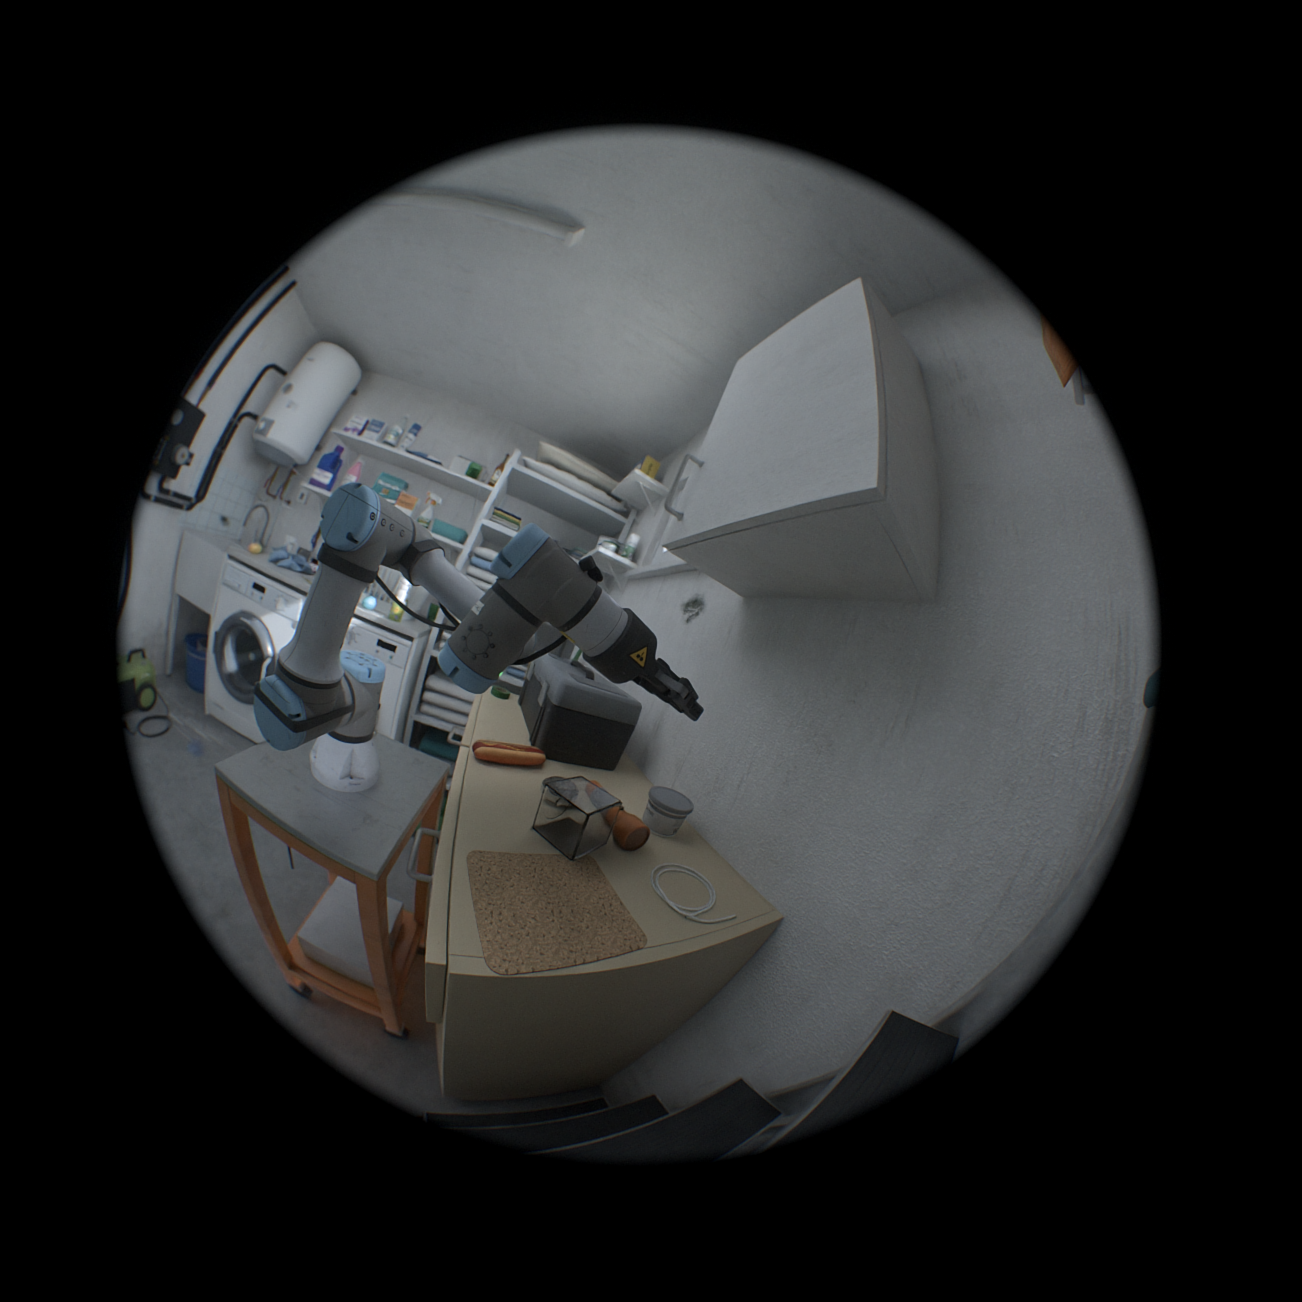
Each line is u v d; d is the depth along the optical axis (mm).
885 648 340
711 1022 261
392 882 703
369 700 343
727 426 478
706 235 341
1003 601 200
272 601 744
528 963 156
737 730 533
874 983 151
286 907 314
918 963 129
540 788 472
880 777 288
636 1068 265
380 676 362
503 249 422
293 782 243
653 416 1265
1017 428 155
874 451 194
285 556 847
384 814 320
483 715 674
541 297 658
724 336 700
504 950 160
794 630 497
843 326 246
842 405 237
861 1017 129
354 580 236
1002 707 181
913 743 267
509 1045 145
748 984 270
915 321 289
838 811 317
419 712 1291
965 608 246
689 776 593
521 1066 158
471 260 448
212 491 491
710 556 500
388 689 1059
